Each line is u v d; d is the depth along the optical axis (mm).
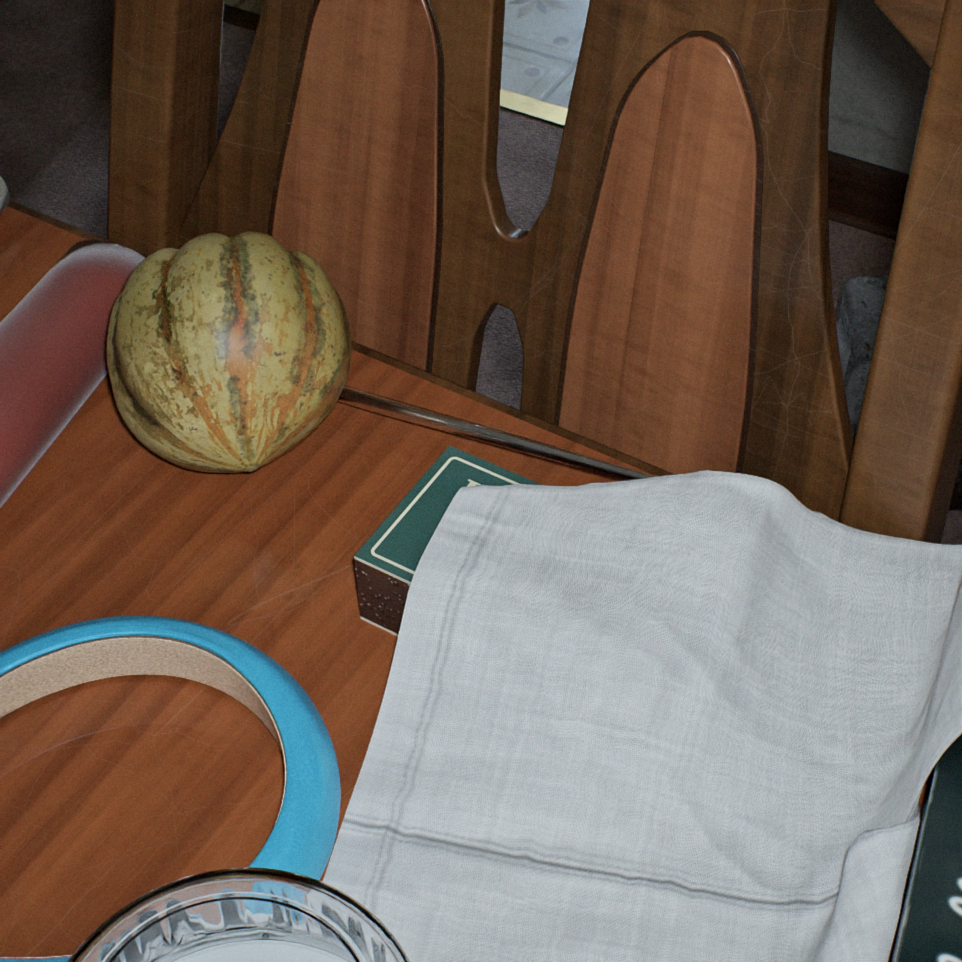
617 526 635
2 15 2318
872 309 1700
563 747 597
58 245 818
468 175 732
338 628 658
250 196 792
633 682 590
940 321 635
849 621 653
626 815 591
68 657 626
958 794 539
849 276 1923
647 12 657
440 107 723
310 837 569
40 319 733
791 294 676
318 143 759
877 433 669
